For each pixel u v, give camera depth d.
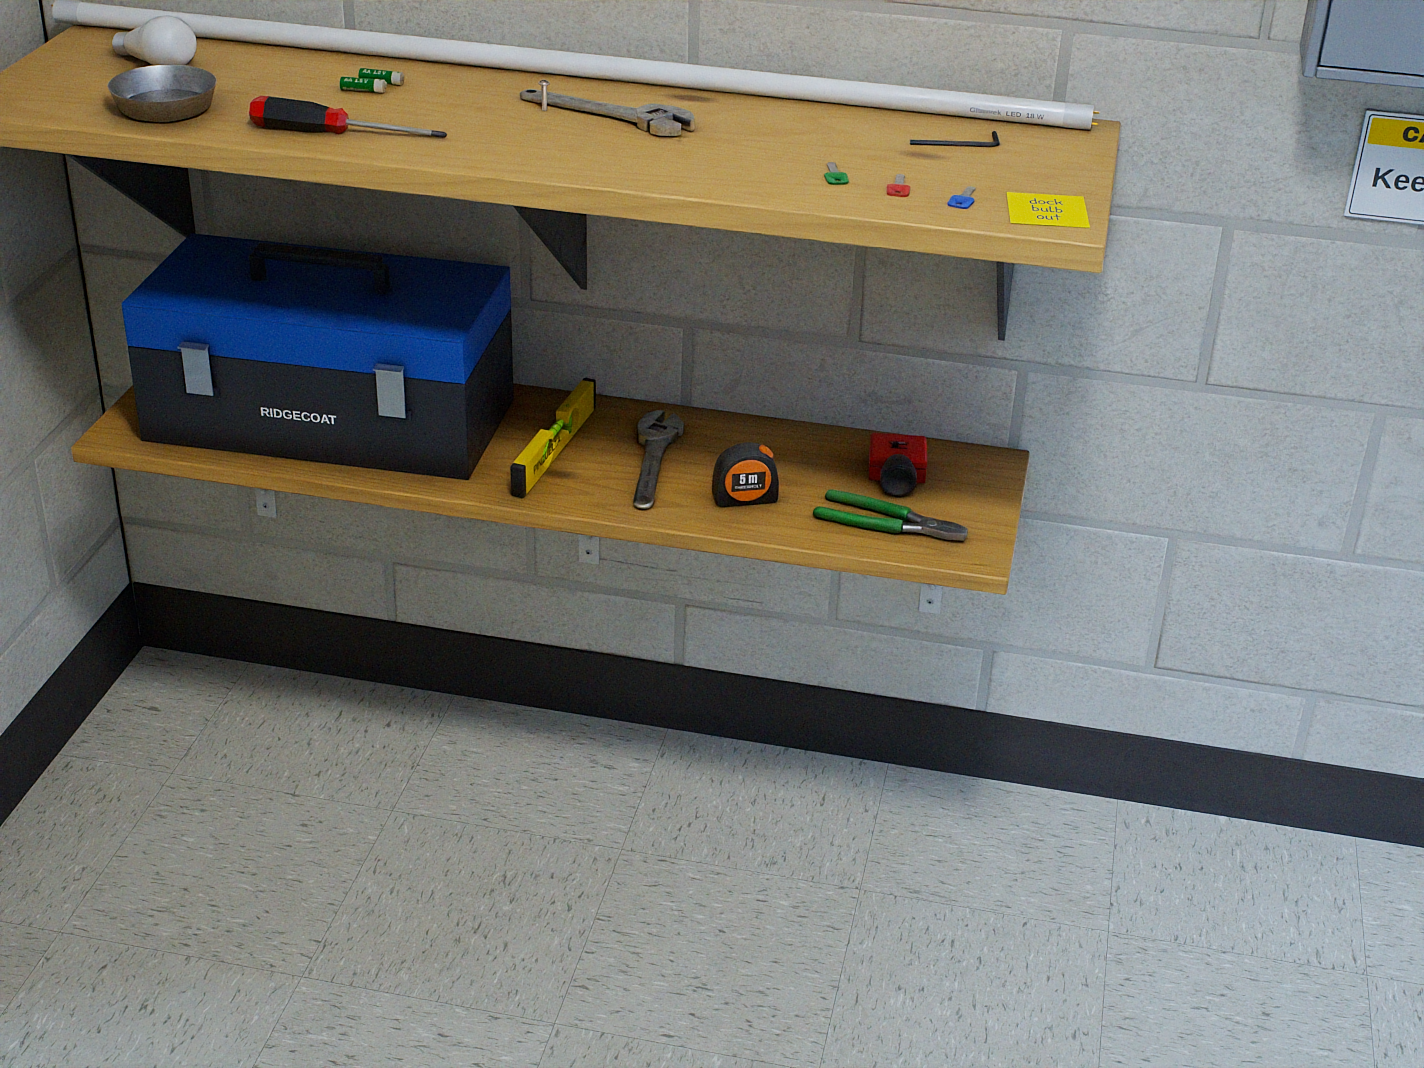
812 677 2.645
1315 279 2.210
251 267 2.304
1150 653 2.515
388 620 2.747
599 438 2.389
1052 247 1.893
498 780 2.624
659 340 2.428
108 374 2.630
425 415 2.261
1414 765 2.517
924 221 1.916
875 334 2.359
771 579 2.578
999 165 2.042
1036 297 2.291
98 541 2.703
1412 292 2.194
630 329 2.428
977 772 2.658
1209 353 2.285
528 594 2.674
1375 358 2.243
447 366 2.221
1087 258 1.891
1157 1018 2.300
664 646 2.672
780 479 2.320
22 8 2.327
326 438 2.302
